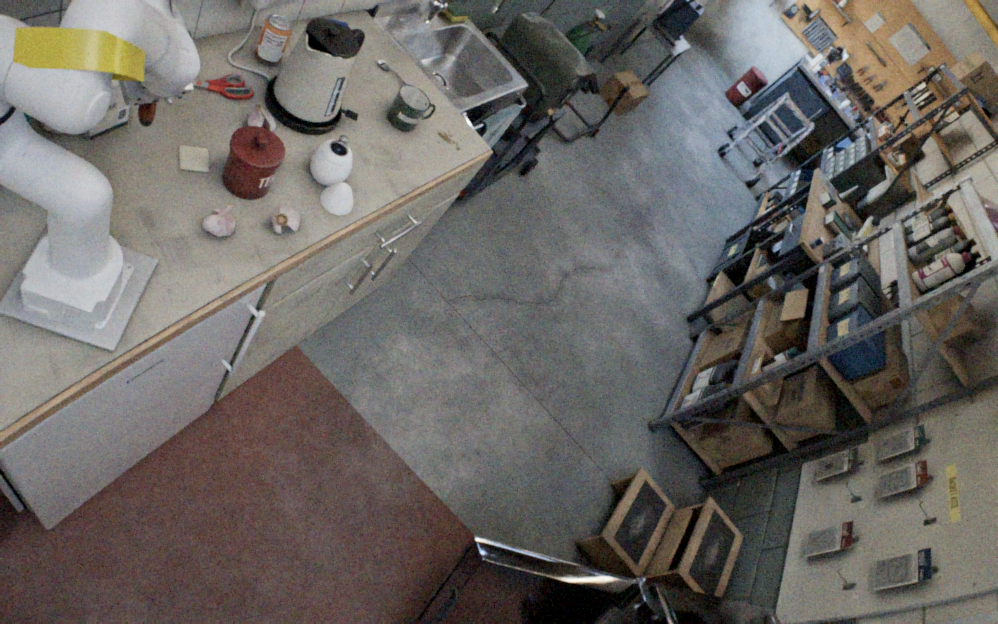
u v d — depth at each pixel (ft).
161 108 3.459
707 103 19.491
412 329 7.402
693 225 13.947
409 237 5.782
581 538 7.358
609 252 11.102
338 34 3.738
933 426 6.414
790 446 8.124
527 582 4.690
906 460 6.335
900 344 8.401
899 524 5.666
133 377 2.983
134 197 3.081
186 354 3.413
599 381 9.074
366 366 6.741
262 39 4.001
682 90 18.568
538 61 7.602
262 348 4.875
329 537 5.537
